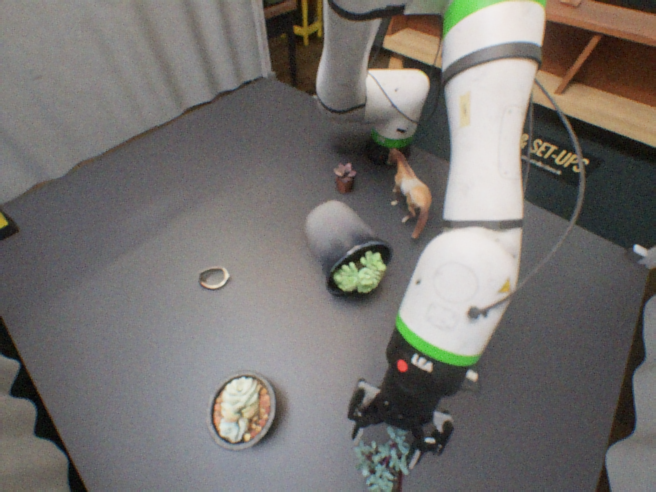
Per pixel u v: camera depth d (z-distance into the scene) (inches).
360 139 38.40
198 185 33.27
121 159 35.84
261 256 27.77
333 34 18.61
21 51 26.35
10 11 24.75
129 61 33.14
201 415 20.19
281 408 20.47
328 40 19.85
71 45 29.07
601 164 37.73
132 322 23.98
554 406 20.61
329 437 19.50
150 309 24.64
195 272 26.73
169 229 29.59
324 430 19.73
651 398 19.80
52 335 23.32
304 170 34.84
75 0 27.30
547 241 28.98
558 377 21.72
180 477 18.24
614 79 34.23
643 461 16.75
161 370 21.86
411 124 31.12
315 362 22.26
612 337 23.47
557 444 19.32
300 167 35.14
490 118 14.17
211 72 42.18
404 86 28.22
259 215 30.73
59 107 30.68
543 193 45.19
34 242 28.57
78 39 29.14
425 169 35.06
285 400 20.76
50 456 17.85
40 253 27.83
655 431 18.49
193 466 18.56
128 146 37.32
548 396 20.98
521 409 20.50
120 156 36.17
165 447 19.13
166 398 20.78
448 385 12.33
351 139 38.39
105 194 32.38
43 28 26.89
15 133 28.94
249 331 23.61
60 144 32.99
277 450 19.07
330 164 35.49
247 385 17.17
